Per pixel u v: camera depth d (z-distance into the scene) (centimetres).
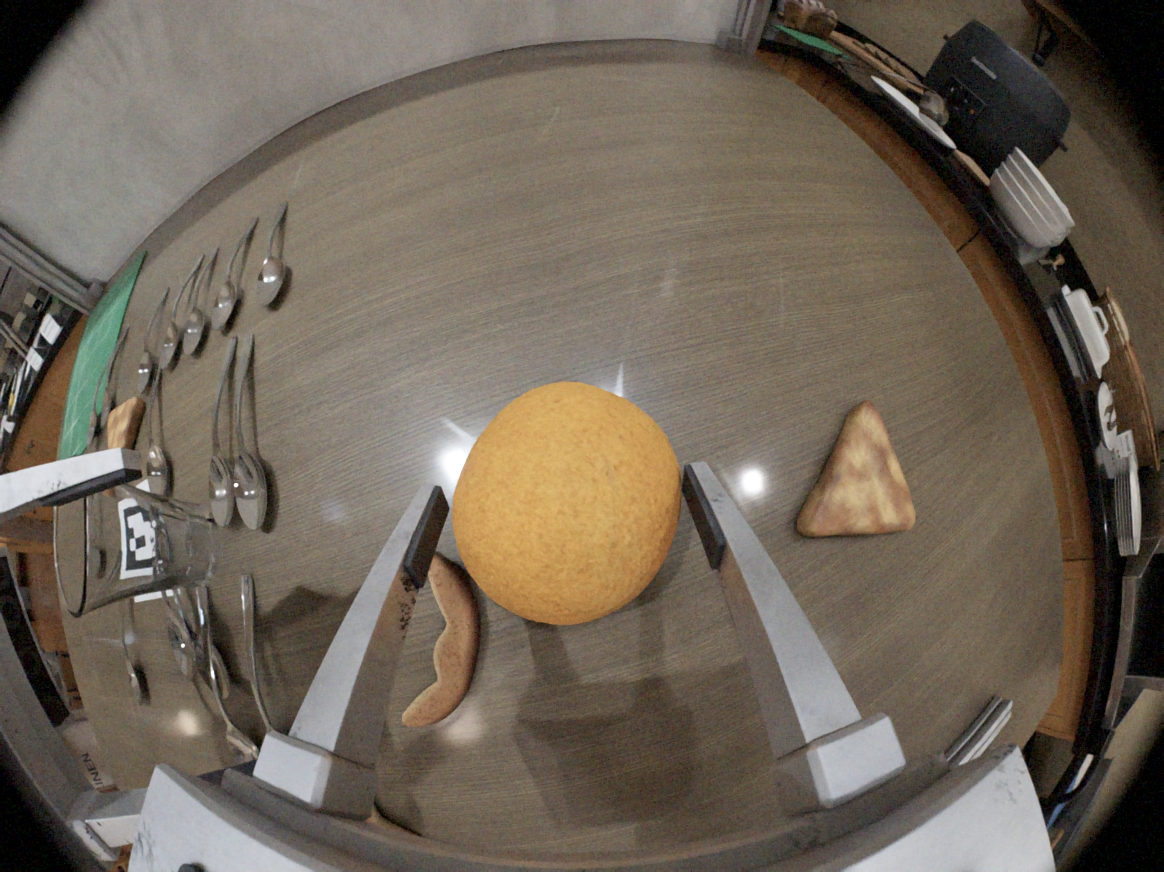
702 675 13.8
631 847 11.3
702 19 26.2
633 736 13.2
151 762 9.4
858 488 14.3
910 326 18.2
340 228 20.3
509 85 25.1
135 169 15.1
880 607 14.1
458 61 27.9
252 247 20.7
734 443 16.4
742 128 23.2
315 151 23.9
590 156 21.4
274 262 18.9
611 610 9.9
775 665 5.0
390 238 19.8
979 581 13.8
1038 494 14.8
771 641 5.3
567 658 14.2
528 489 8.6
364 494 15.9
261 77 18.0
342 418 16.9
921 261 19.9
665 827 11.6
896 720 12.2
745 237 19.5
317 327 18.3
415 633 14.4
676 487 10.2
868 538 15.0
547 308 18.1
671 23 27.3
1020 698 10.3
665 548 10.0
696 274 18.6
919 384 17.1
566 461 8.8
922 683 12.6
